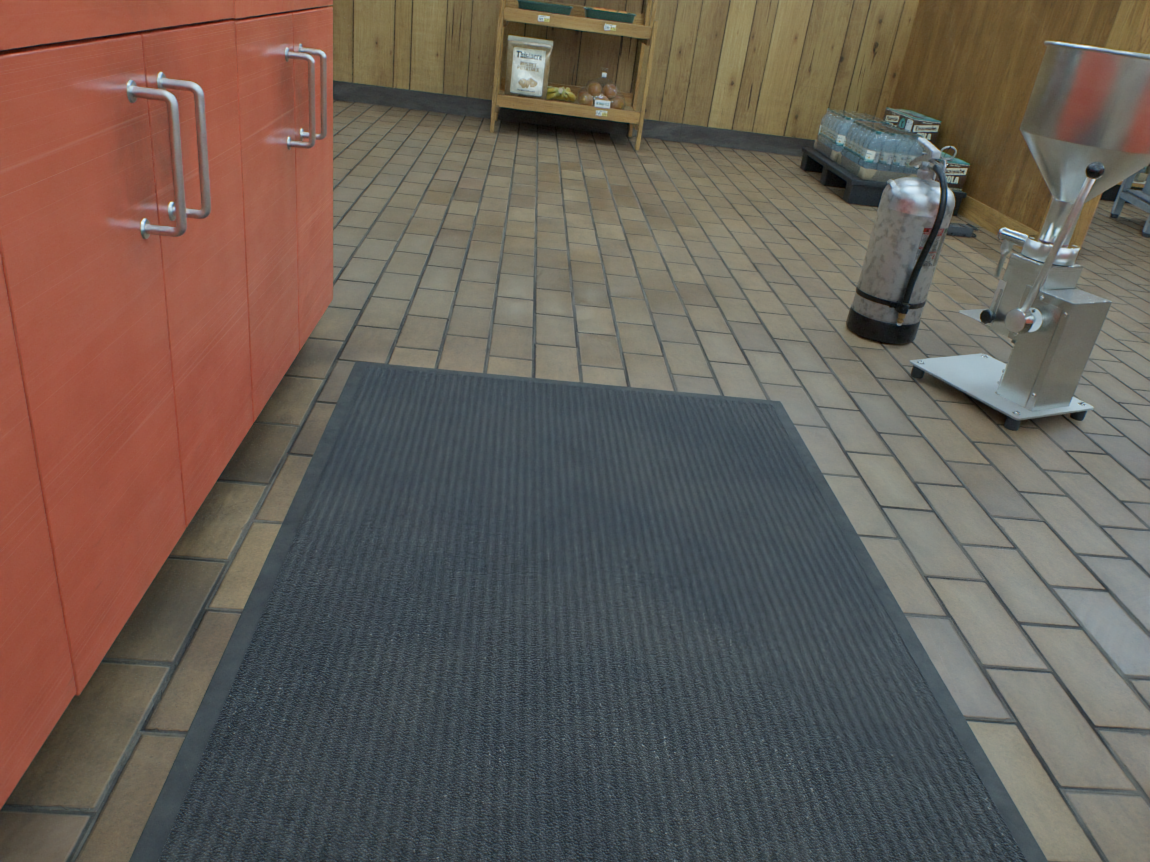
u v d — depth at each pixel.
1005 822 0.964
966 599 1.338
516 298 2.318
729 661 1.140
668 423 1.747
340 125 4.257
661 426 1.731
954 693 1.145
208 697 0.984
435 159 3.808
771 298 2.594
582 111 4.570
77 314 0.759
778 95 5.023
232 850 0.821
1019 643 1.256
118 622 0.906
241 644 1.063
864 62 4.959
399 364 1.853
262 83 1.222
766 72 4.966
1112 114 1.692
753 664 1.140
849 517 1.514
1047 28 3.591
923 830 0.938
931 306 2.724
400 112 4.833
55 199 0.706
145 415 0.926
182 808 0.853
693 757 0.989
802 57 4.936
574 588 1.237
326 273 1.758
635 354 2.067
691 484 1.540
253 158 1.213
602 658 1.116
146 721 0.947
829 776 0.988
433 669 1.062
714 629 1.194
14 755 0.723
